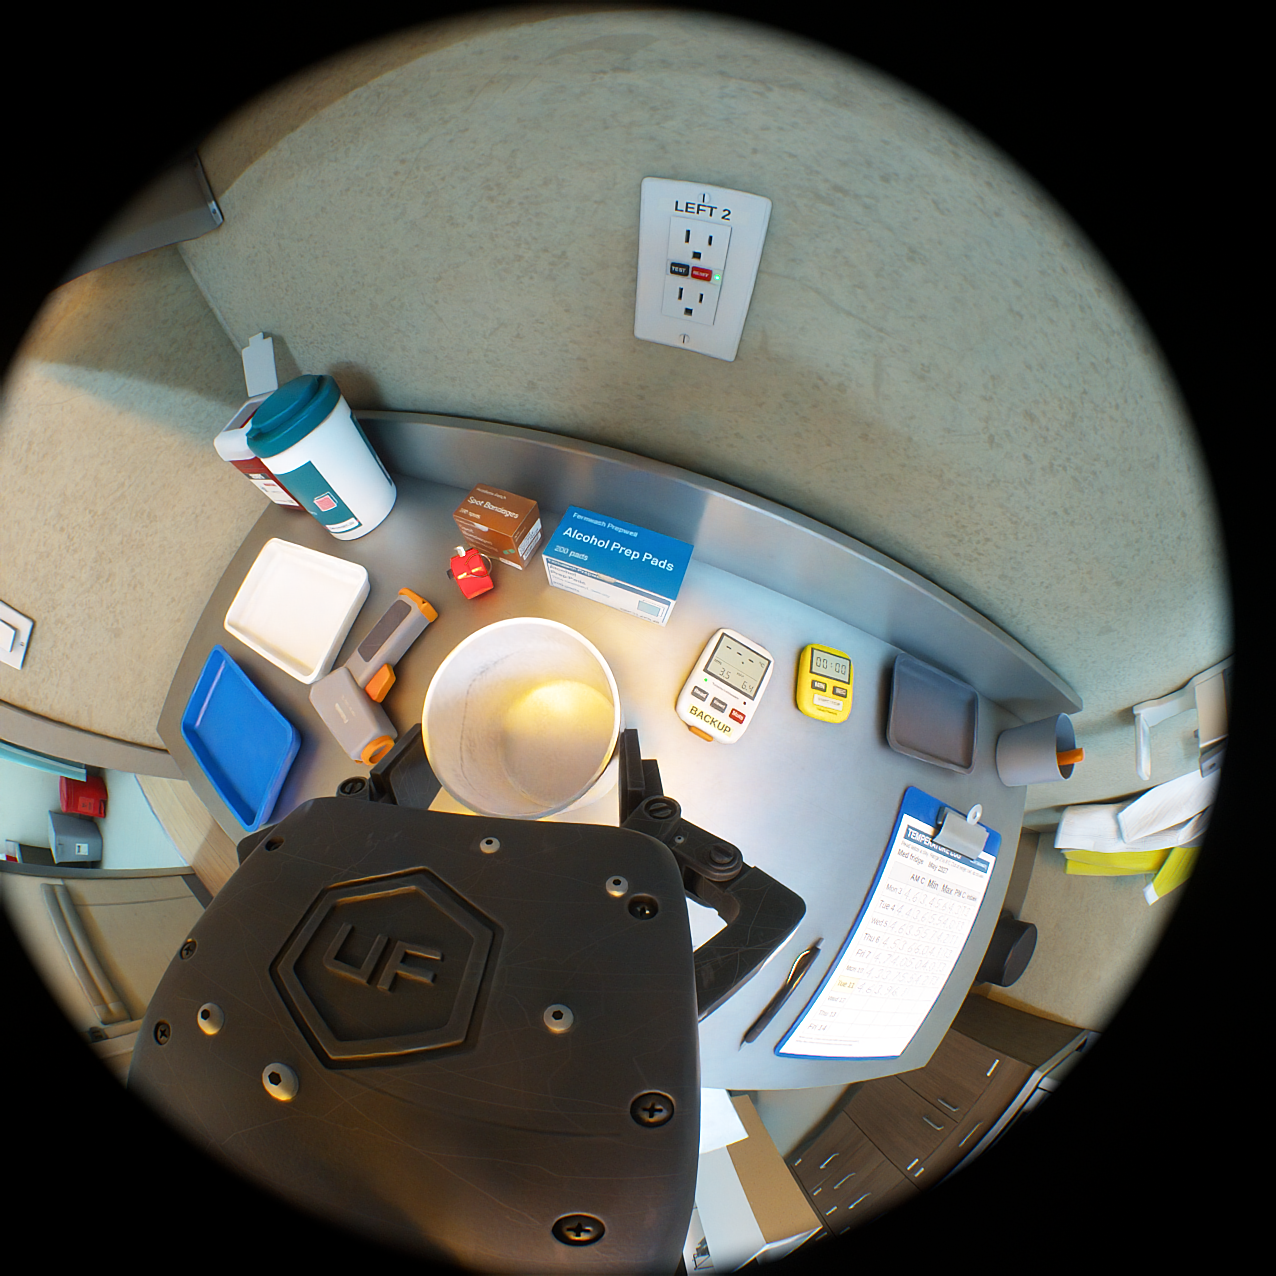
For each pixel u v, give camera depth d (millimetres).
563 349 229
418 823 71
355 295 200
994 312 61
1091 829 284
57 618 129
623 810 106
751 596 353
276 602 363
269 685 331
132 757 269
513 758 210
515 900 54
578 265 160
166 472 253
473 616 352
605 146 76
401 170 88
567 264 160
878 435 182
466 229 141
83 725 180
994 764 272
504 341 234
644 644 338
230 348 251
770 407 210
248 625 354
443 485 415
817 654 314
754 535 298
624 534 314
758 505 271
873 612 304
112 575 214
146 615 287
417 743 130
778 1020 205
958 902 218
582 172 95
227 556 412
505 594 359
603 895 56
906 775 283
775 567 322
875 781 284
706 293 149
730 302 149
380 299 205
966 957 187
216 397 276
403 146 68
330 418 261
